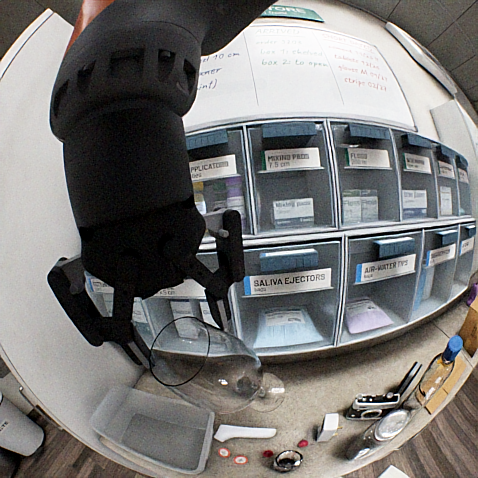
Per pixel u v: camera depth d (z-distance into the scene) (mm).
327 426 200
